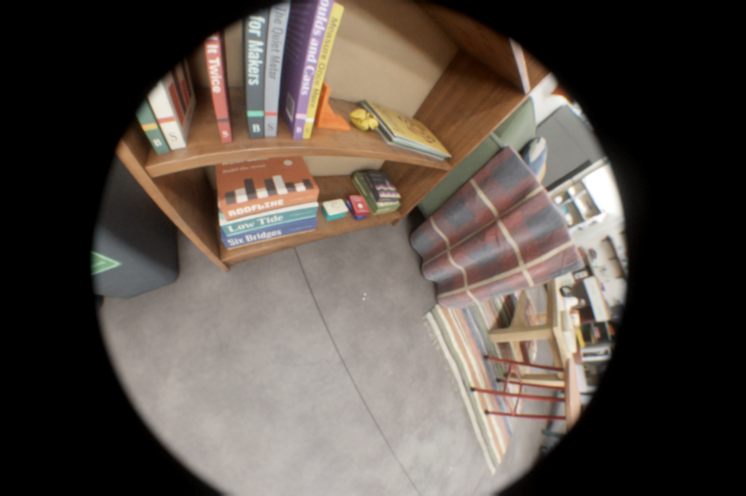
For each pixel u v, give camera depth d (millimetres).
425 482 394
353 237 721
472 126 388
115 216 157
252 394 361
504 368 828
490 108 323
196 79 176
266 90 147
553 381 526
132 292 271
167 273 325
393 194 674
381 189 653
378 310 635
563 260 324
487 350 812
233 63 190
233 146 178
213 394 314
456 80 354
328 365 484
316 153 253
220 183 304
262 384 384
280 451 317
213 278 433
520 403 782
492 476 481
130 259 199
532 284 421
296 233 515
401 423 482
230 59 180
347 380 486
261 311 466
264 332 446
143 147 107
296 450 334
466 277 634
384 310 645
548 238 352
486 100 320
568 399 289
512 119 394
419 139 391
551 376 558
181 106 123
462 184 553
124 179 178
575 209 2403
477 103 344
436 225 671
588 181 1984
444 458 465
